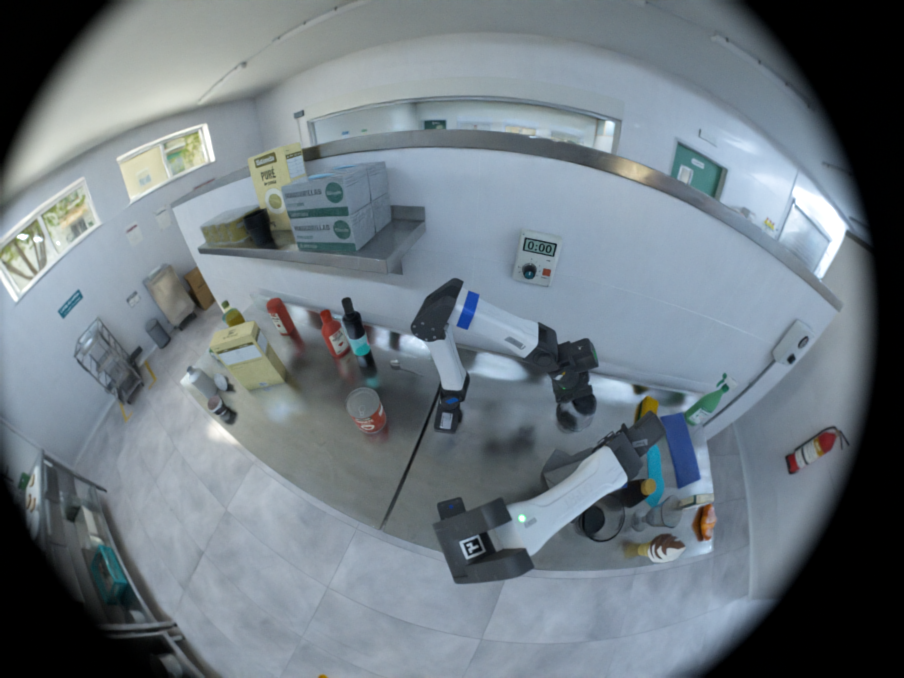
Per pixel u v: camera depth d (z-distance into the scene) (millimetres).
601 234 503
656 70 894
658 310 547
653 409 621
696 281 430
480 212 594
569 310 685
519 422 710
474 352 865
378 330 971
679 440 527
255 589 637
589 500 197
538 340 453
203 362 909
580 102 1604
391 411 765
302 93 2344
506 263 666
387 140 524
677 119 1143
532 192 511
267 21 655
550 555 396
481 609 677
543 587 719
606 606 493
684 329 533
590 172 420
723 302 404
